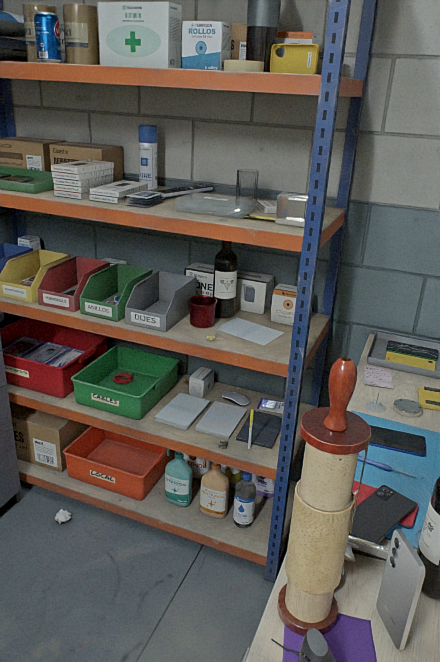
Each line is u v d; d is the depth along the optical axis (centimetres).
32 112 198.1
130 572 182.8
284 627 80.5
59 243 215.6
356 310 179.7
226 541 184.2
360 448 66.8
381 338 175.3
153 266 203.0
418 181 158.2
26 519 202.4
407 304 172.7
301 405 197.7
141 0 168.7
